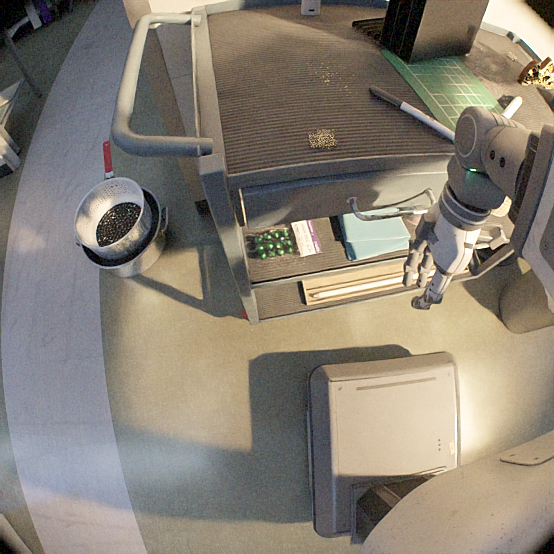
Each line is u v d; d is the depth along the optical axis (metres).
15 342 1.176
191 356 1.176
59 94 1.680
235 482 1.036
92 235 1.203
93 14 2.138
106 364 1.161
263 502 1.012
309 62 0.441
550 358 1.142
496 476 0.110
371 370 0.929
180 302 1.237
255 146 0.385
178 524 0.974
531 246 0.158
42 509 0.939
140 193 1.180
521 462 0.112
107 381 1.141
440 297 0.391
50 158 1.486
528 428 1.051
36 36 2.156
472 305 1.227
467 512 0.094
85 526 0.937
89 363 1.160
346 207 0.461
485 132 0.226
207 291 1.250
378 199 0.453
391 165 0.387
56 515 0.938
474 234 0.324
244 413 1.116
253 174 0.361
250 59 0.444
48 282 1.263
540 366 1.134
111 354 1.174
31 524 0.900
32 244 1.322
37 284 1.260
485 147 0.222
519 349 1.163
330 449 0.844
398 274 1.091
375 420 0.861
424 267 0.459
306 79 0.427
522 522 0.072
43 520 0.919
